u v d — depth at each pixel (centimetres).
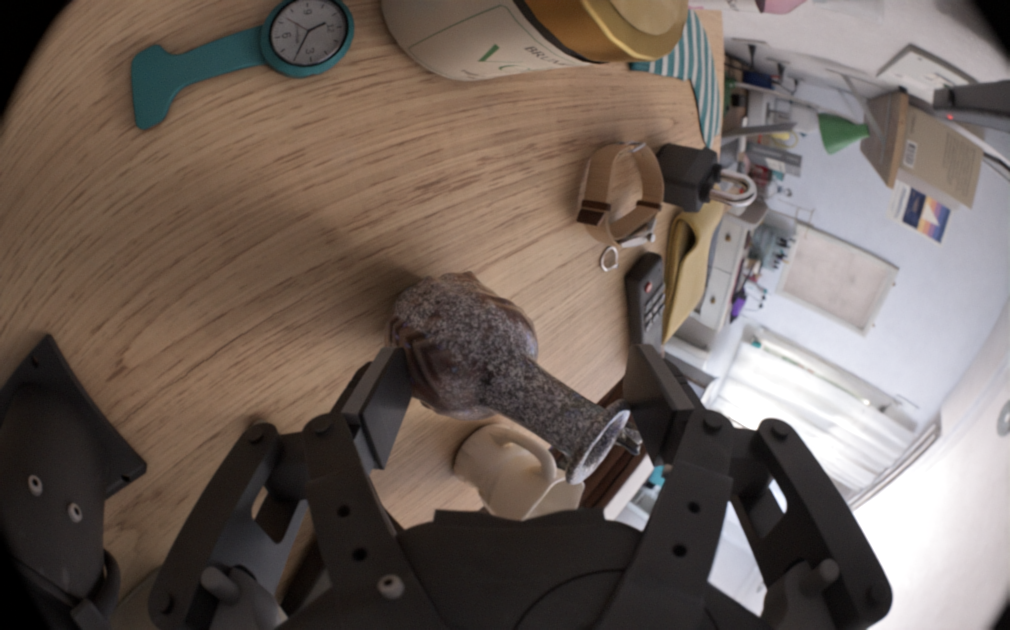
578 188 20.8
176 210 7.0
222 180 7.9
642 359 10.0
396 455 19.6
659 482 327.2
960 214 58.3
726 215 114.6
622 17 5.9
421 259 15.4
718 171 22.8
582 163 20.0
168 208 6.7
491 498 20.8
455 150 14.0
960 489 48.4
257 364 11.5
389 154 12.0
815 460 5.5
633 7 5.9
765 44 41.1
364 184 11.9
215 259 8.8
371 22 8.5
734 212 144.5
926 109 28.7
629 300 31.7
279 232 10.3
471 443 23.3
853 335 145.8
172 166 6.3
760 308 196.1
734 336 224.8
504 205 17.4
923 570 45.7
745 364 212.4
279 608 16.1
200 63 5.0
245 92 7.0
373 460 8.3
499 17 6.5
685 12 7.3
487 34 7.4
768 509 6.4
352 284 13.4
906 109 28.4
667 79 22.3
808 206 138.8
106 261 5.3
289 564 16.1
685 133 28.0
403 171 12.8
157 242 6.8
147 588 6.9
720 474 5.2
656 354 10.2
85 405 5.1
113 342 6.2
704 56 24.0
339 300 13.3
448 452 23.2
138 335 7.1
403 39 9.0
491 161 15.5
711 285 177.8
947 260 75.1
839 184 117.1
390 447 9.3
